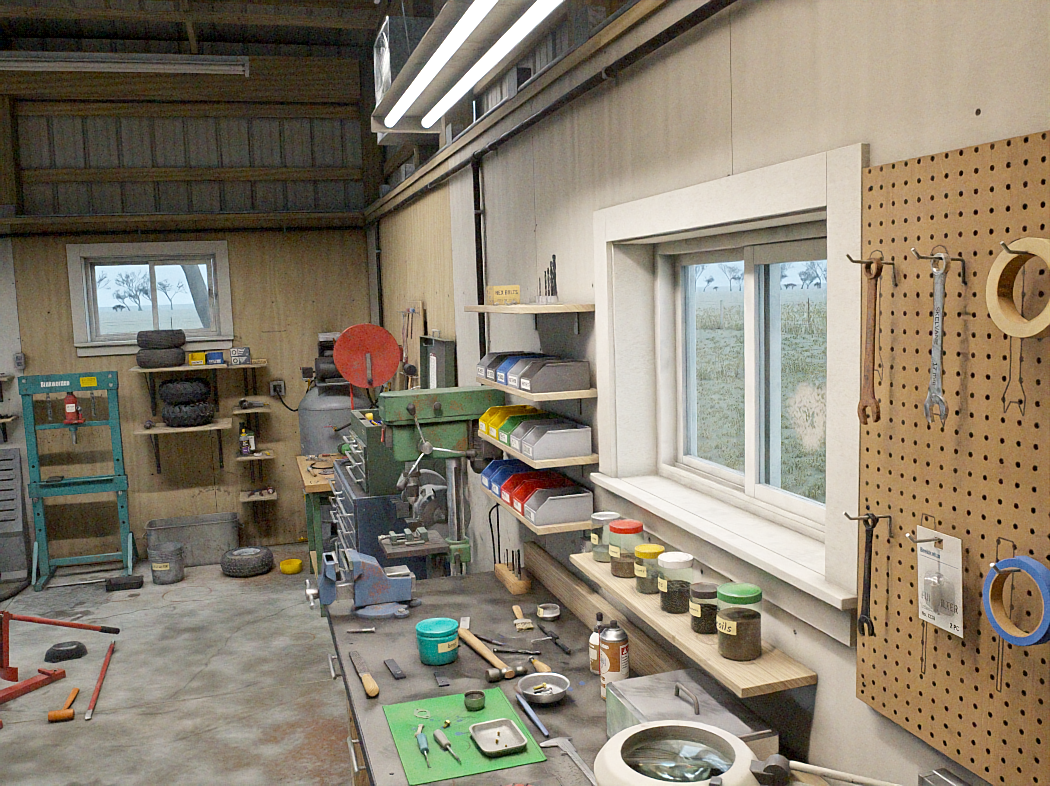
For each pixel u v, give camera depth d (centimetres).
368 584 265.0
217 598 559.4
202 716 398.0
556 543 286.1
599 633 204.0
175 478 650.4
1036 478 103.3
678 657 205.6
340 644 244.0
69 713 395.2
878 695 133.5
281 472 672.6
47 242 608.8
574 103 244.6
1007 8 105.1
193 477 654.1
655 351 232.1
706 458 923.1
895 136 125.7
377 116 237.1
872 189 127.4
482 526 380.8
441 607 270.9
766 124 156.6
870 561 127.0
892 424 126.9
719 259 206.3
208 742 373.8
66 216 610.3
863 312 131.4
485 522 375.2
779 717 165.5
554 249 268.8
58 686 432.5
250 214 645.4
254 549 619.5
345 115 673.3
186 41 638.3
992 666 111.4
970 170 109.6
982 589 112.4
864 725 141.3
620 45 213.0
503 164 314.1
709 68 173.9
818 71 141.3
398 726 195.2
